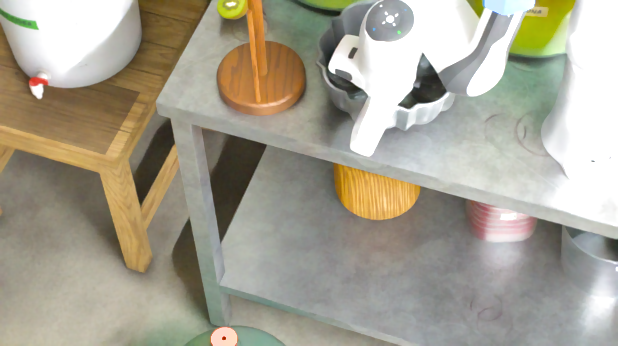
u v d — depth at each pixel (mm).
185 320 2893
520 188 2047
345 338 2855
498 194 2044
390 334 2612
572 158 2049
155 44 2785
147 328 2883
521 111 2141
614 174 2047
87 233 3041
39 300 2933
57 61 2635
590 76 1904
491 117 2135
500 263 2706
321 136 2120
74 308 2918
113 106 2684
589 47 1752
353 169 2643
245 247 2747
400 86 1864
